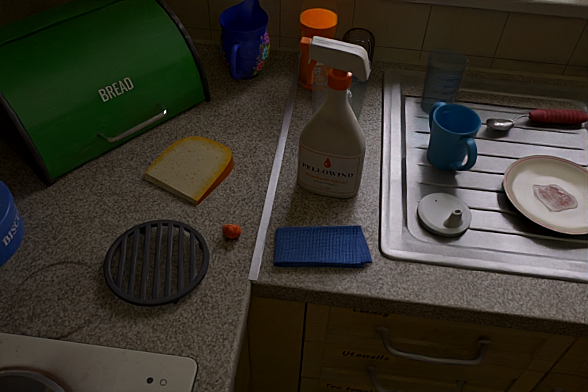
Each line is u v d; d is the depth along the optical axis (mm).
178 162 911
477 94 1100
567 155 991
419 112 1060
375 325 865
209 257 787
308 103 1060
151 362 683
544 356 856
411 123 1036
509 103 1084
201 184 883
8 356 681
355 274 792
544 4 1028
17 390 644
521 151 994
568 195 910
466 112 927
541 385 928
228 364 691
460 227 848
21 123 834
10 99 824
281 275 786
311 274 789
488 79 1131
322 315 847
